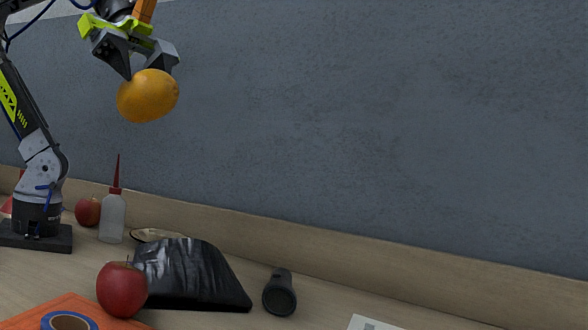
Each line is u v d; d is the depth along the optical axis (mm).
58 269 612
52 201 712
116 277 459
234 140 757
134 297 452
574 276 496
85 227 869
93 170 977
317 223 673
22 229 719
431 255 570
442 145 570
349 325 501
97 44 579
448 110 564
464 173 556
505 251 533
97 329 404
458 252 563
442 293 564
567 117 495
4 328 428
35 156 710
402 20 593
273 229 704
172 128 838
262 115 723
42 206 707
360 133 631
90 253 699
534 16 510
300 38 680
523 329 515
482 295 538
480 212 547
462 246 560
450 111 563
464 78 553
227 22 757
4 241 696
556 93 500
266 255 713
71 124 1017
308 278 661
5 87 719
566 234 499
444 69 566
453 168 563
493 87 535
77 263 645
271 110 713
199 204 792
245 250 736
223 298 510
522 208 522
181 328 461
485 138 542
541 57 507
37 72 1089
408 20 589
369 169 625
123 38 579
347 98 640
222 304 515
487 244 544
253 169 736
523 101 518
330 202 660
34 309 476
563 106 497
